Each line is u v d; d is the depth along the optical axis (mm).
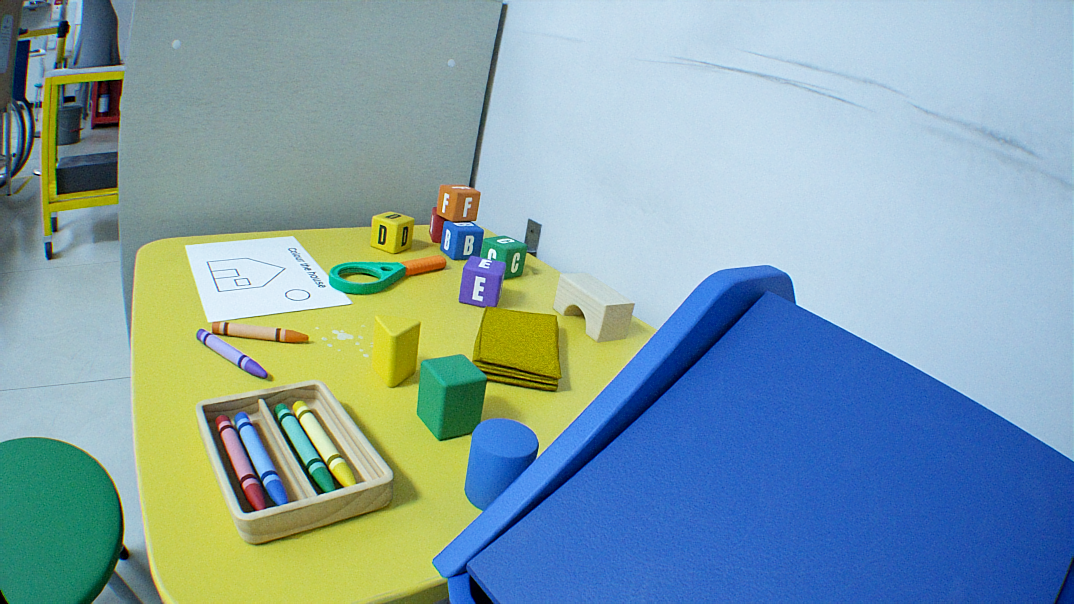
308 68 650
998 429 150
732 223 541
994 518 128
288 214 716
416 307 543
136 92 509
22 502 352
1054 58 257
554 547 178
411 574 248
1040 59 269
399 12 694
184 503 241
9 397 768
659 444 199
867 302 433
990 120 320
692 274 586
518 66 788
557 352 474
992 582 112
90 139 3330
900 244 404
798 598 139
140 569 599
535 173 777
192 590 192
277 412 323
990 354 339
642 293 644
